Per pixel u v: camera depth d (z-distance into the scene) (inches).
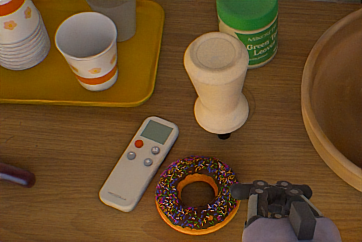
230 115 39.05
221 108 38.25
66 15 45.66
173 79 43.75
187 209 38.24
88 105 42.29
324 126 38.93
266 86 43.77
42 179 40.16
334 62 40.47
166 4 46.55
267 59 44.28
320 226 28.75
